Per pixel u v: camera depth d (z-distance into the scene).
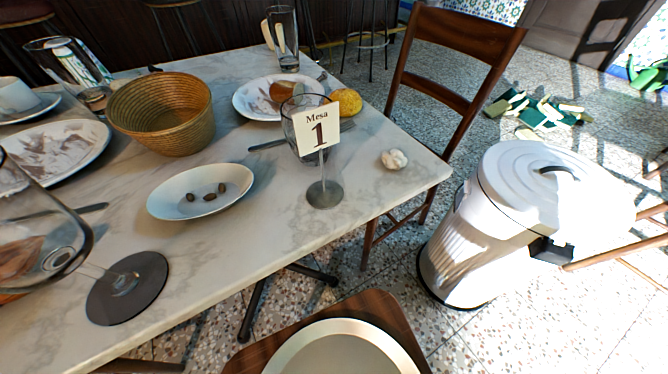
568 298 0.913
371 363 0.423
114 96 0.370
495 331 0.842
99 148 0.356
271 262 0.255
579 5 2.209
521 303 0.902
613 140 1.557
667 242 0.696
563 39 2.393
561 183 0.494
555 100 1.901
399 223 0.911
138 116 0.400
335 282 0.929
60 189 0.325
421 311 0.886
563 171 0.518
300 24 2.110
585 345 0.813
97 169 0.351
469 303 0.831
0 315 0.221
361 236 1.096
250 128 0.418
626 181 1.315
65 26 1.440
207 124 0.360
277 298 0.919
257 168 0.351
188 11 1.679
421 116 1.757
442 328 0.849
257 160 0.362
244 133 0.408
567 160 0.553
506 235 0.517
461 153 1.479
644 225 1.127
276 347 0.442
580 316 0.872
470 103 0.651
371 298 0.498
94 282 0.241
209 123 0.367
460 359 0.789
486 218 0.543
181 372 0.767
